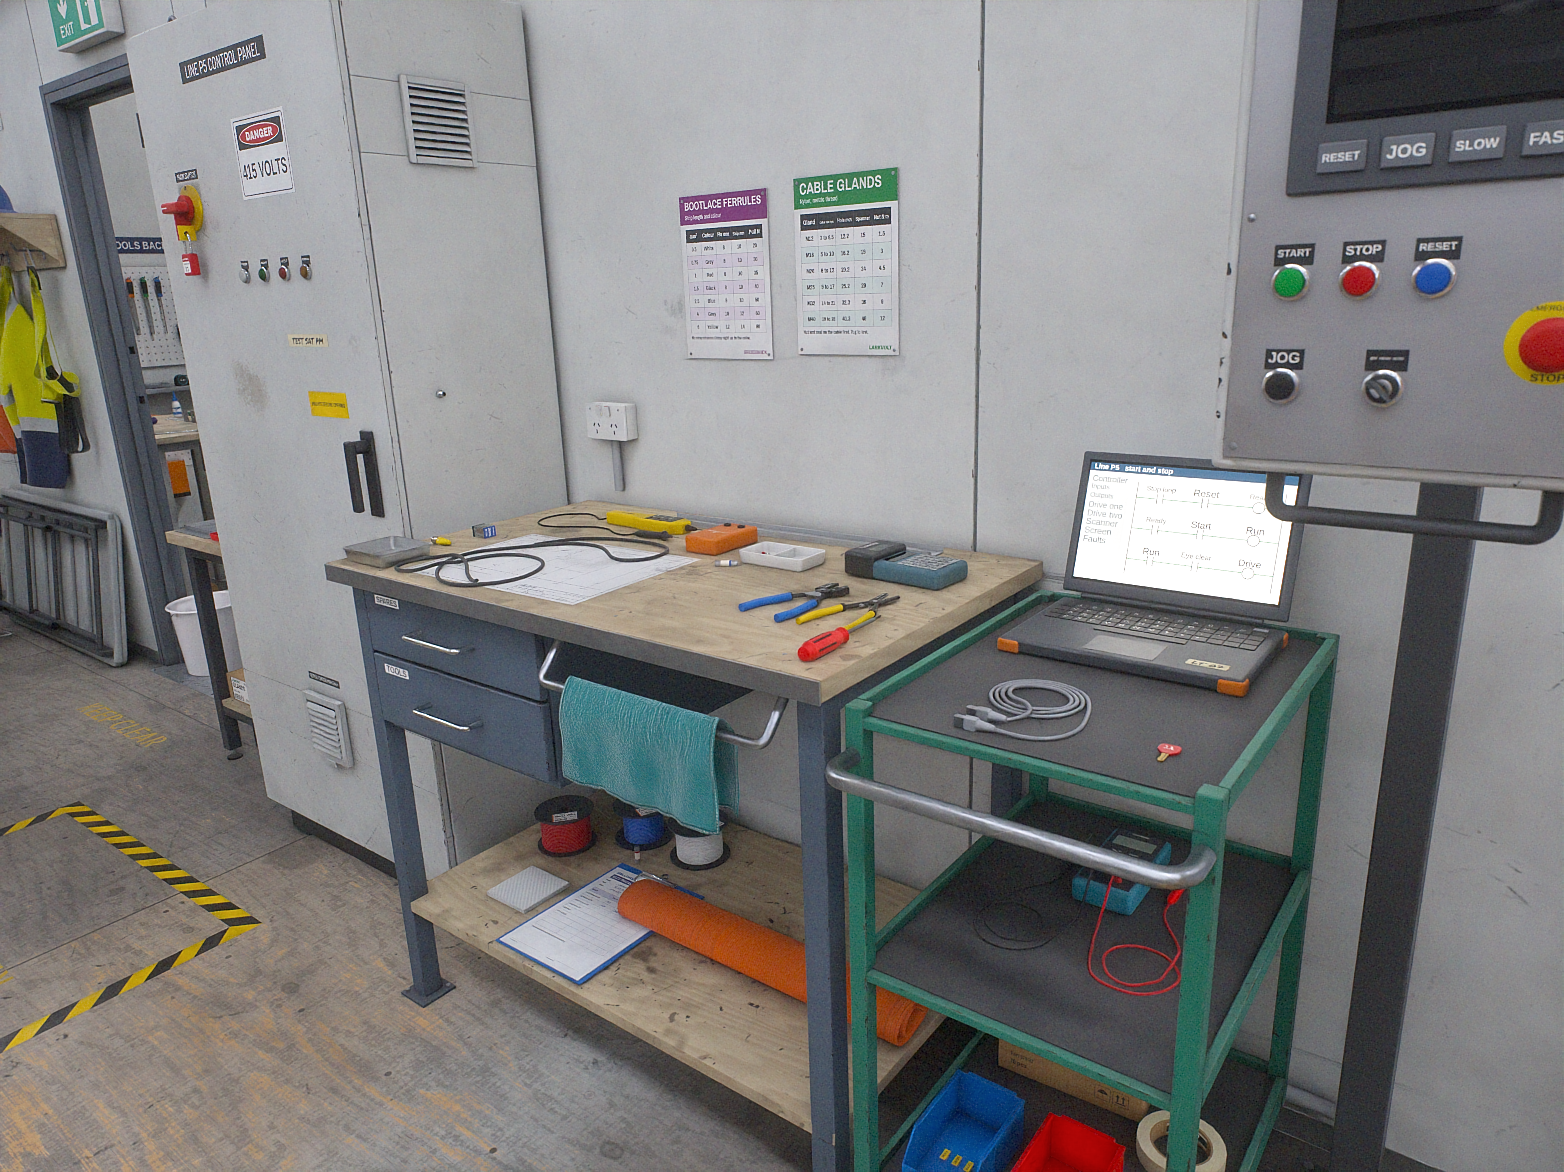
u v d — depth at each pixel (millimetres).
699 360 2031
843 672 1239
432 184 1972
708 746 1300
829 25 1692
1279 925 1327
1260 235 854
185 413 4557
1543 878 1364
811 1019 1393
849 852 1252
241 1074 1883
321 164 1896
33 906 2442
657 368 2103
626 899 1906
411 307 1973
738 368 1977
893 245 1712
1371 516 878
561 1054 1904
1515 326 766
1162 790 1003
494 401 2153
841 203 1752
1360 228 810
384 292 1925
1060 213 1538
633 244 2063
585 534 1973
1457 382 796
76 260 3658
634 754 1377
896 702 1232
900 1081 1810
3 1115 1807
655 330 2082
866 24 1653
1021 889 1439
